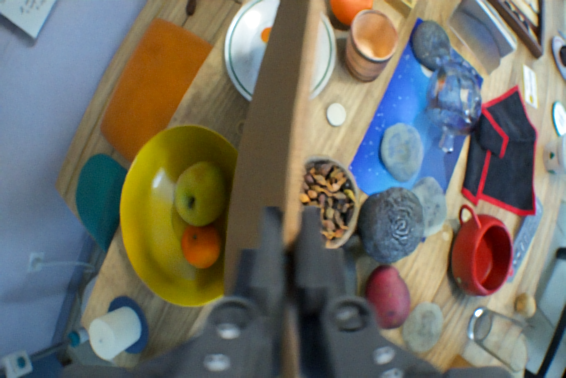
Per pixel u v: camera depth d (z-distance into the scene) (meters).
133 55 0.845
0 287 0.730
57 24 0.616
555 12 0.466
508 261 0.382
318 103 0.504
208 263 0.450
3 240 0.702
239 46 0.511
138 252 0.452
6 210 0.684
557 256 1.054
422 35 0.463
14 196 0.706
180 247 0.494
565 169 0.370
